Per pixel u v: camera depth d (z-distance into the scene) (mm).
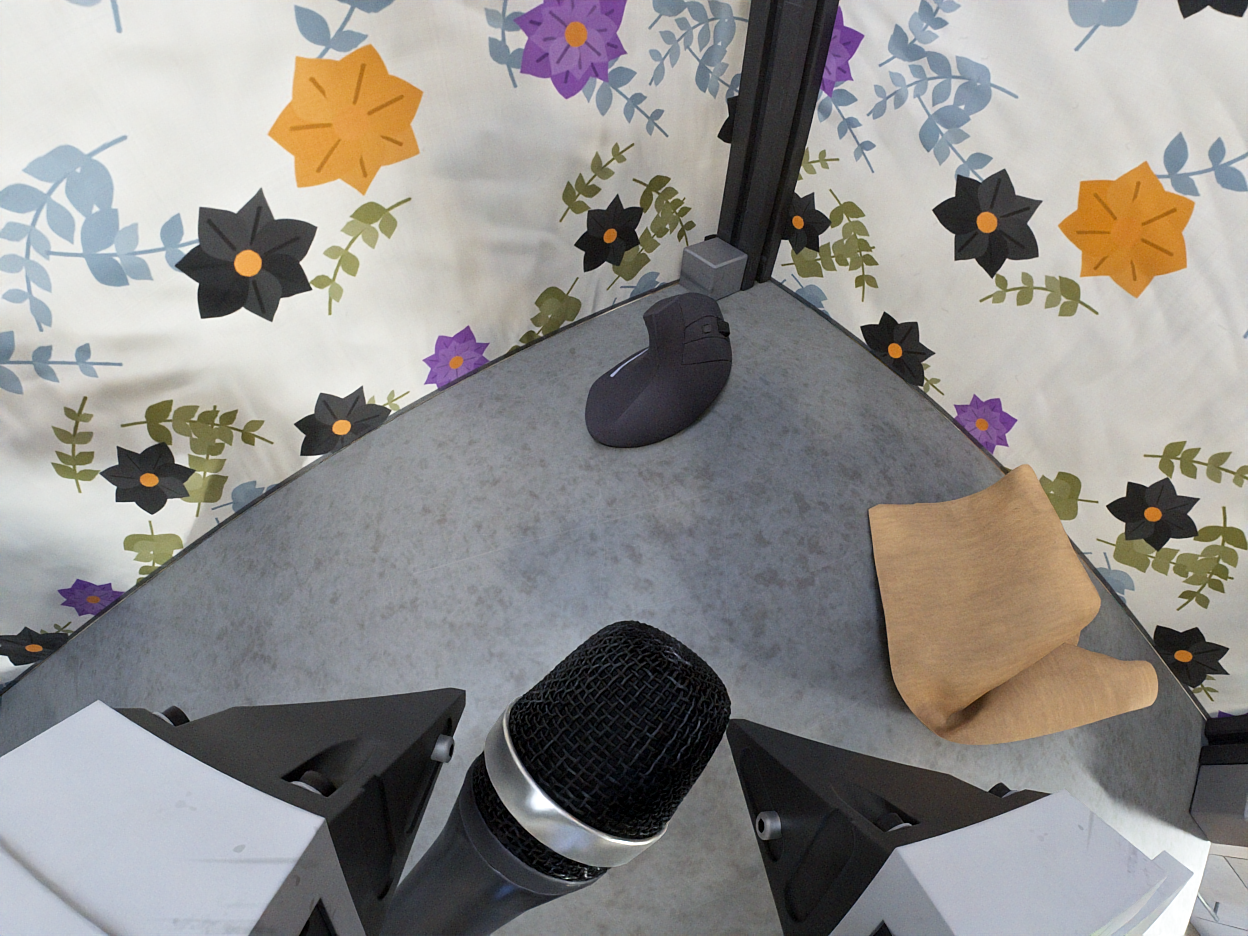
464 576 194
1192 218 72
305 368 184
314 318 170
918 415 251
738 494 219
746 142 231
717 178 261
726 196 274
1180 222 77
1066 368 159
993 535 158
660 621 183
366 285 178
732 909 111
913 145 171
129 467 137
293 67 89
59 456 104
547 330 281
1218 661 102
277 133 103
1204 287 79
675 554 201
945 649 144
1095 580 176
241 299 138
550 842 63
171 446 150
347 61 99
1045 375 173
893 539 191
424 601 186
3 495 86
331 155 123
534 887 63
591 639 91
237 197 109
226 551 194
